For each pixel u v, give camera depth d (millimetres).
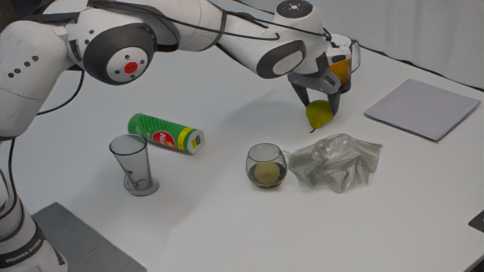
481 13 1529
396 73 1760
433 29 1661
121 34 969
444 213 1369
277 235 1361
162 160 1570
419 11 1653
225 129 1640
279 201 1435
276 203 1431
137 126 1591
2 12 2464
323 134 1594
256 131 1624
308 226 1373
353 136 1579
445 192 1414
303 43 1300
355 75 1769
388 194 1424
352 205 1408
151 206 1456
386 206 1397
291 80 1502
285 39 1278
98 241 1376
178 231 1392
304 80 1472
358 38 1872
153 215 1434
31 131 1699
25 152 1636
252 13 2068
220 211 1427
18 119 1008
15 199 1067
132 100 1766
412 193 1420
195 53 1918
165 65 1883
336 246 1326
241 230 1380
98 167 1570
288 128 1622
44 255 1249
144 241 1379
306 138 1588
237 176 1506
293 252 1323
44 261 1244
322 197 1433
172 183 1507
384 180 1457
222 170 1526
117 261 1330
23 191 1528
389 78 1746
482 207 1373
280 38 1274
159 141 1581
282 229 1372
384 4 1724
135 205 1462
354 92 1712
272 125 1636
